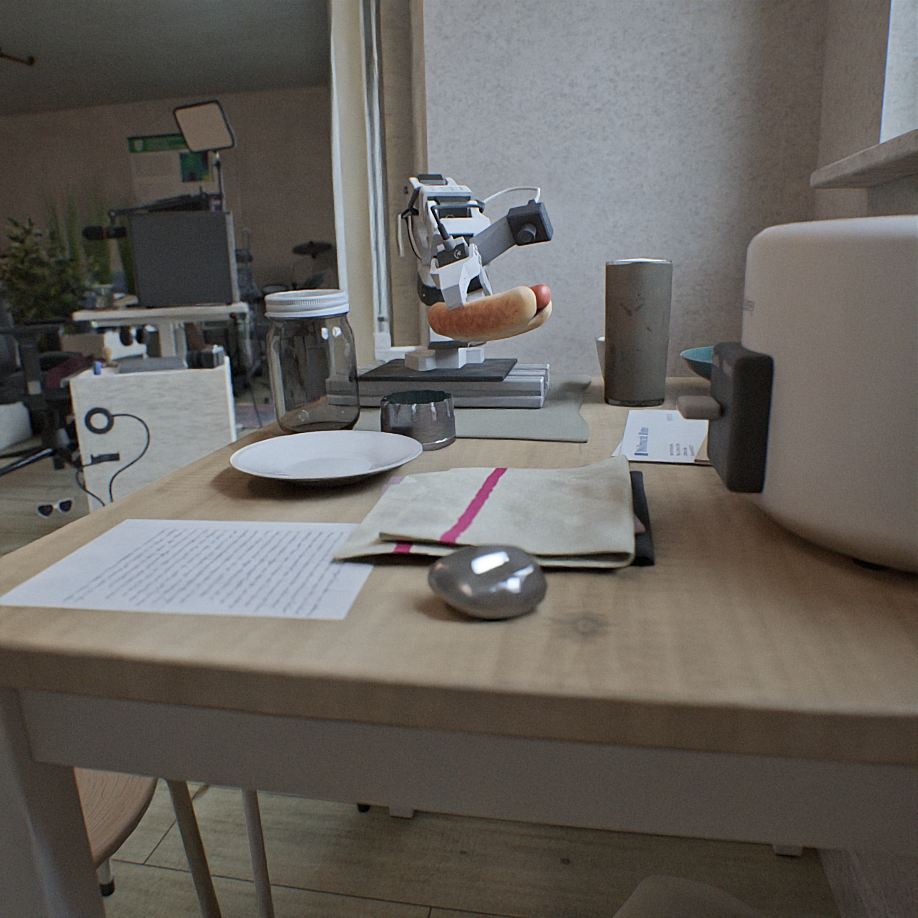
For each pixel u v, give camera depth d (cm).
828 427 34.0
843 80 111.9
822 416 34.2
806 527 36.3
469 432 68.0
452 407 63.8
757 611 32.4
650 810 30.6
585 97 129.6
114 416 230.8
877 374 31.7
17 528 269.8
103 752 35.2
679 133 128.4
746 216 130.0
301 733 32.7
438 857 113.4
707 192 130.1
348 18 216.3
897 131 96.7
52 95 575.9
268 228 624.0
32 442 414.9
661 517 44.9
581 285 138.2
